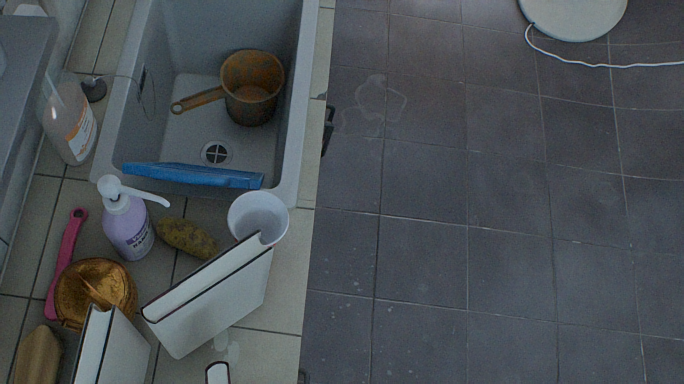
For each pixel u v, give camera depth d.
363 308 1.582
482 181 1.711
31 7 0.559
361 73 1.852
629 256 1.622
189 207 0.757
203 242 0.705
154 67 0.954
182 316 0.513
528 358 1.526
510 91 1.825
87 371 0.472
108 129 0.799
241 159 1.061
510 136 1.765
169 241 0.716
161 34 0.971
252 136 1.078
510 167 1.727
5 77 0.445
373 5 1.953
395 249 1.641
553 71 1.854
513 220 1.666
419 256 1.632
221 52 1.053
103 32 0.861
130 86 0.831
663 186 1.700
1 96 0.439
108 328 0.481
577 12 1.888
